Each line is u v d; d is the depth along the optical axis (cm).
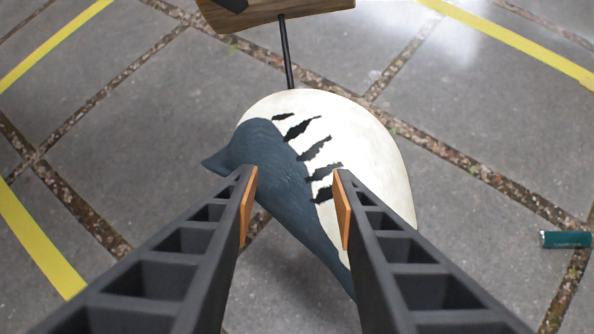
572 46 47.3
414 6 52.1
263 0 19.9
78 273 36.2
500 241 35.3
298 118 16.8
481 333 5.8
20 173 42.5
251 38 50.6
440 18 50.6
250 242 37.0
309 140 16.1
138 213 39.1
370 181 15.7
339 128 16.3
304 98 17.6
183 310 5.7
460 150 40.5
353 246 9.7
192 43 50.9
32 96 48.7
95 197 40.3
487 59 46.6
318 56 48.2
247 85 46.6
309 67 47.4
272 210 17.6
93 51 51.9
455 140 41.1
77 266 36.5
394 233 8.9
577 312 31.3
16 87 49.9
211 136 43.2
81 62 51.0
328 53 48.4
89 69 50.2
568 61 45.9
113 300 5.7
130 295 6.8
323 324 32.9
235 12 19.4
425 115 42.9
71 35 54.3
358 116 17.0
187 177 40.9
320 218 15.9
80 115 46.2
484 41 48.2
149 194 40.1
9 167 43.1
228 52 49.6
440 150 40.6
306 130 16.4
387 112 43.4
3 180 42.2
